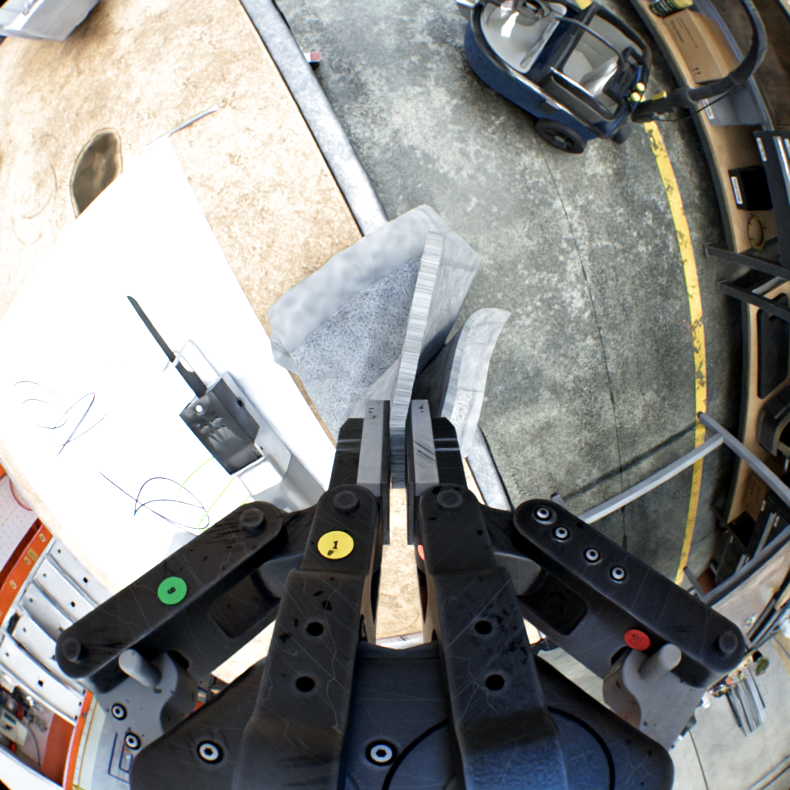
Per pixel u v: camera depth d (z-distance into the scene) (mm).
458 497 74
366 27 793
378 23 788
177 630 50
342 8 748
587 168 1020
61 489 318
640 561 58
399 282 245
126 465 304
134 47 146
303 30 781
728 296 1212
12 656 589
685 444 1529
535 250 1144
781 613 1024
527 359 1305
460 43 830
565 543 64
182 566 58
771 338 1051
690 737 2484
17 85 114
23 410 272
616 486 1596
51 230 205
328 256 242
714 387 1402
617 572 56
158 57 158
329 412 276
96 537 350
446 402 154
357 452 97
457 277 213
